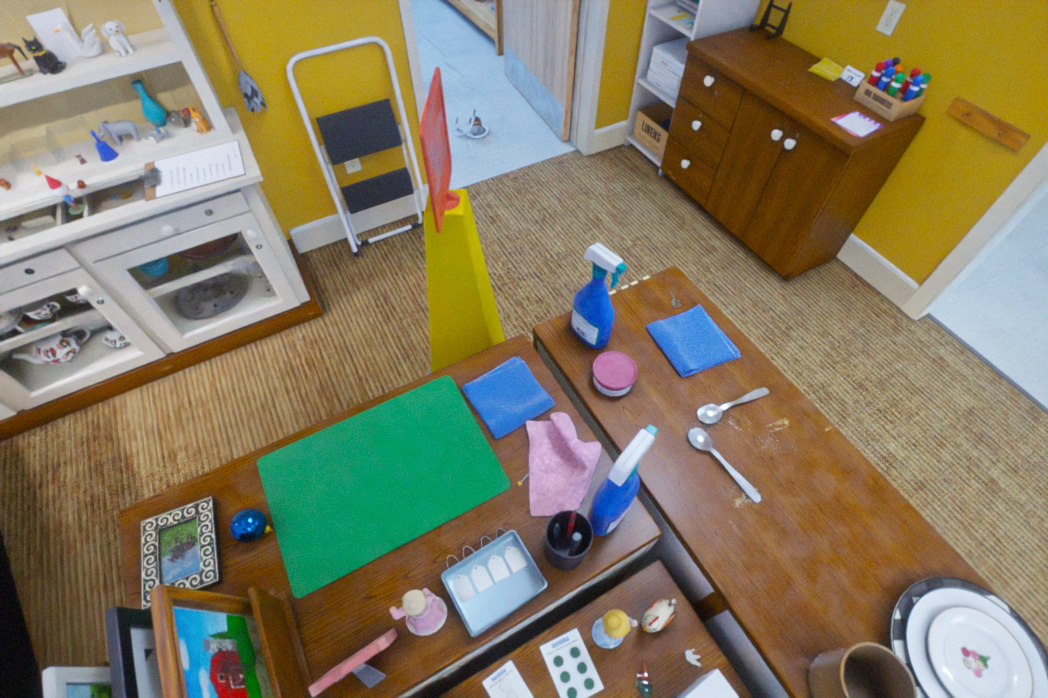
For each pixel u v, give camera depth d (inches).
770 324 91.19
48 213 68.21
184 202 64.46
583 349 47.10
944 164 78.04
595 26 98.01
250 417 79.84
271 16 70.88
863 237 95.10
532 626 40.82
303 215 95.98
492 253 101.24
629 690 35.01
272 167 86.53
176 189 64.81
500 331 67.40
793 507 38.58
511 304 93.58
